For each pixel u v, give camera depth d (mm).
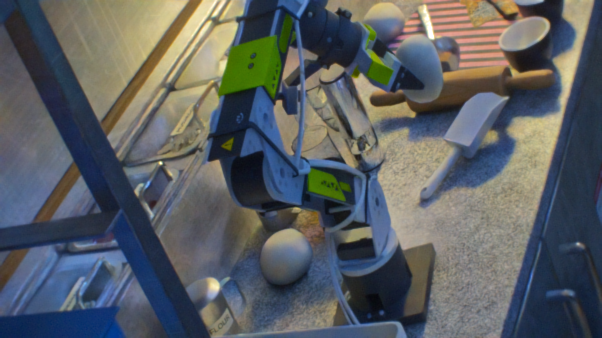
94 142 994
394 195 1943
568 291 1730
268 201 1464
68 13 2096
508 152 1894
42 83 967
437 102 2053
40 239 1037
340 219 1685
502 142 1923
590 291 1930
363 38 1634
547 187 1799
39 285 1839
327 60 1639
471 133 1949
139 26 2270
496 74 1981
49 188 2007
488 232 1759
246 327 1843
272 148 1448
